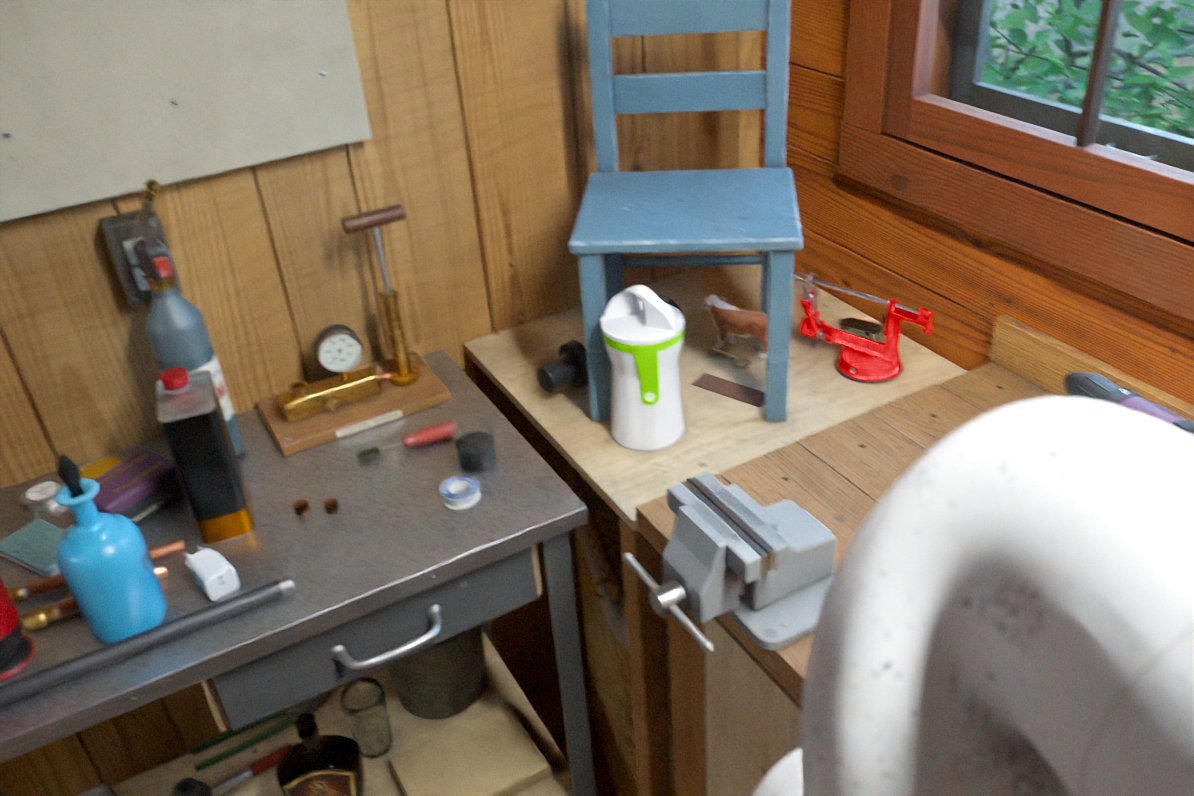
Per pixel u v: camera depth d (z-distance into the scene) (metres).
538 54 1.546
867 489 1.247
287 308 1.535
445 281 1.644
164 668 1.129
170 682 1.126
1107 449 0.246
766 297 1.620
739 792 1.322
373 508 1.345
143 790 1.719
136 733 1.745
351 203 1.507
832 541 1.073
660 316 1.319
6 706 1.097
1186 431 0.928
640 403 1.374
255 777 1.726
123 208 1.356
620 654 1.595
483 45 1.498
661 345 1.320
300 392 1.490
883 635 0.260
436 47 1.465
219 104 1.325
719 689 1.273
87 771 1.731
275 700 1.239
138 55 1.254
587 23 1.419
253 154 1.374
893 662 0.259
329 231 1.510
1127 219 1.225
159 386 1.273
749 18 1.400
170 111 1.300
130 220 1.328
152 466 1.360
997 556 0.246
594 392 1.453
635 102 1.479
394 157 1.508
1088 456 0.246
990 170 1.385
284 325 1.542
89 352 1.419
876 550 0.268
